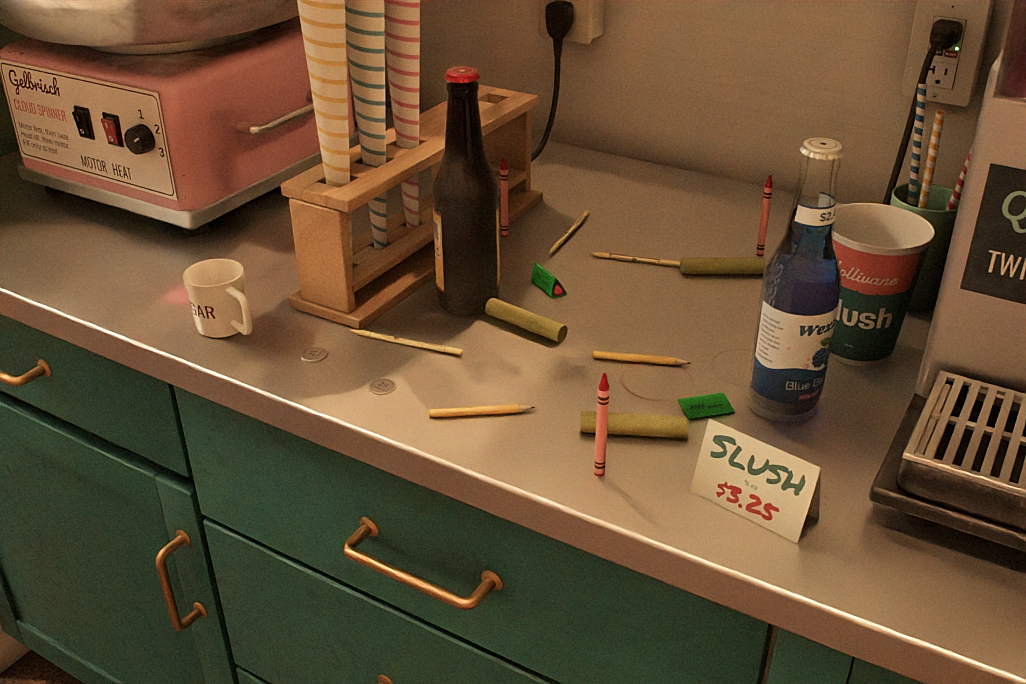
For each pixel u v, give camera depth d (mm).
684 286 1048
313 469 930
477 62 1445
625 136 1377
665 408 866
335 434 861
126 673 1397
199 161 1101
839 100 1205
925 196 937
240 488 1010
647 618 791
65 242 1142
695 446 822
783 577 697
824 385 894
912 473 704
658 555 730
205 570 1123
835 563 708
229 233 1158
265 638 1127
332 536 964
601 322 987
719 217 1189
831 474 791
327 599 1021
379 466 850
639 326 981
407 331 974
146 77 1059
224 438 984
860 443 824
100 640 1392
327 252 953
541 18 1312
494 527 836
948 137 1159
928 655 646
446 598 846
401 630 977
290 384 899
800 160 1265
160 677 1342
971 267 750
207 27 1036
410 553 912
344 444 861
